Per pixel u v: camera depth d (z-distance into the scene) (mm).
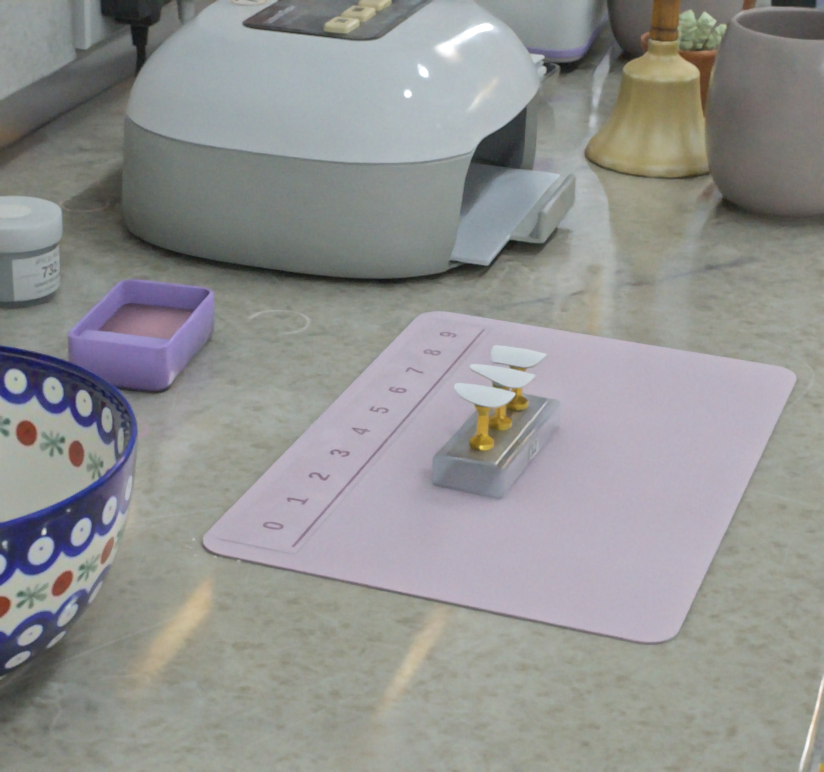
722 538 777
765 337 964
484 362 922
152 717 653
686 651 701
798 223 1116
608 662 693
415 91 995
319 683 675
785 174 1095
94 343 876
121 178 1146
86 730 645
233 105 998
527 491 805
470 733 651
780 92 1079
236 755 635
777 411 884
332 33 1024
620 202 1138
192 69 1015
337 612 717
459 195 1008
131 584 730
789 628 718
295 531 768
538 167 1191
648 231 1095
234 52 1012
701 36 1270
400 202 993
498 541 767
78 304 972
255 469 818
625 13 1398
